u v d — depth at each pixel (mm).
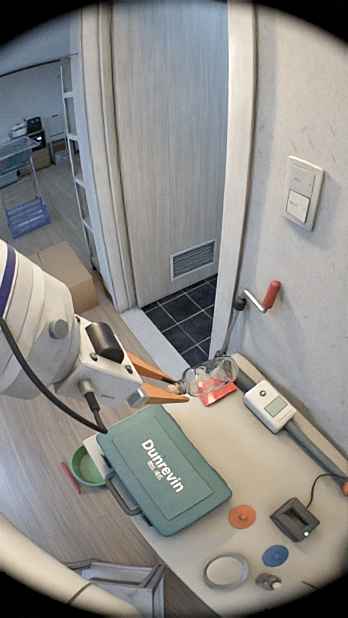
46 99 3924
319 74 269
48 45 2093
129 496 480
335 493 484
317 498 485
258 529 453
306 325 561
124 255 1634
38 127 3996
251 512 482
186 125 1263
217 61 1057
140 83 986
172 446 538
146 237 1593
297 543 410
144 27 765
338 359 512
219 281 768
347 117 282
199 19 818
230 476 553
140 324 1826
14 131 3741
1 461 1150
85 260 2338
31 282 155
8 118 3723
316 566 351
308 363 597
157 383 1538
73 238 2604
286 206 468
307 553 385
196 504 450
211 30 893
